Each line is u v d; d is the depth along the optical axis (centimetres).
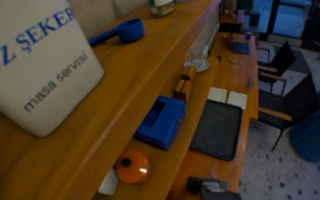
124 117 10.1
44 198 6.0
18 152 8.9
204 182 45.2
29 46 6.7
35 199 5.9
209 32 146.4
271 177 112.5
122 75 13.1
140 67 13.3
